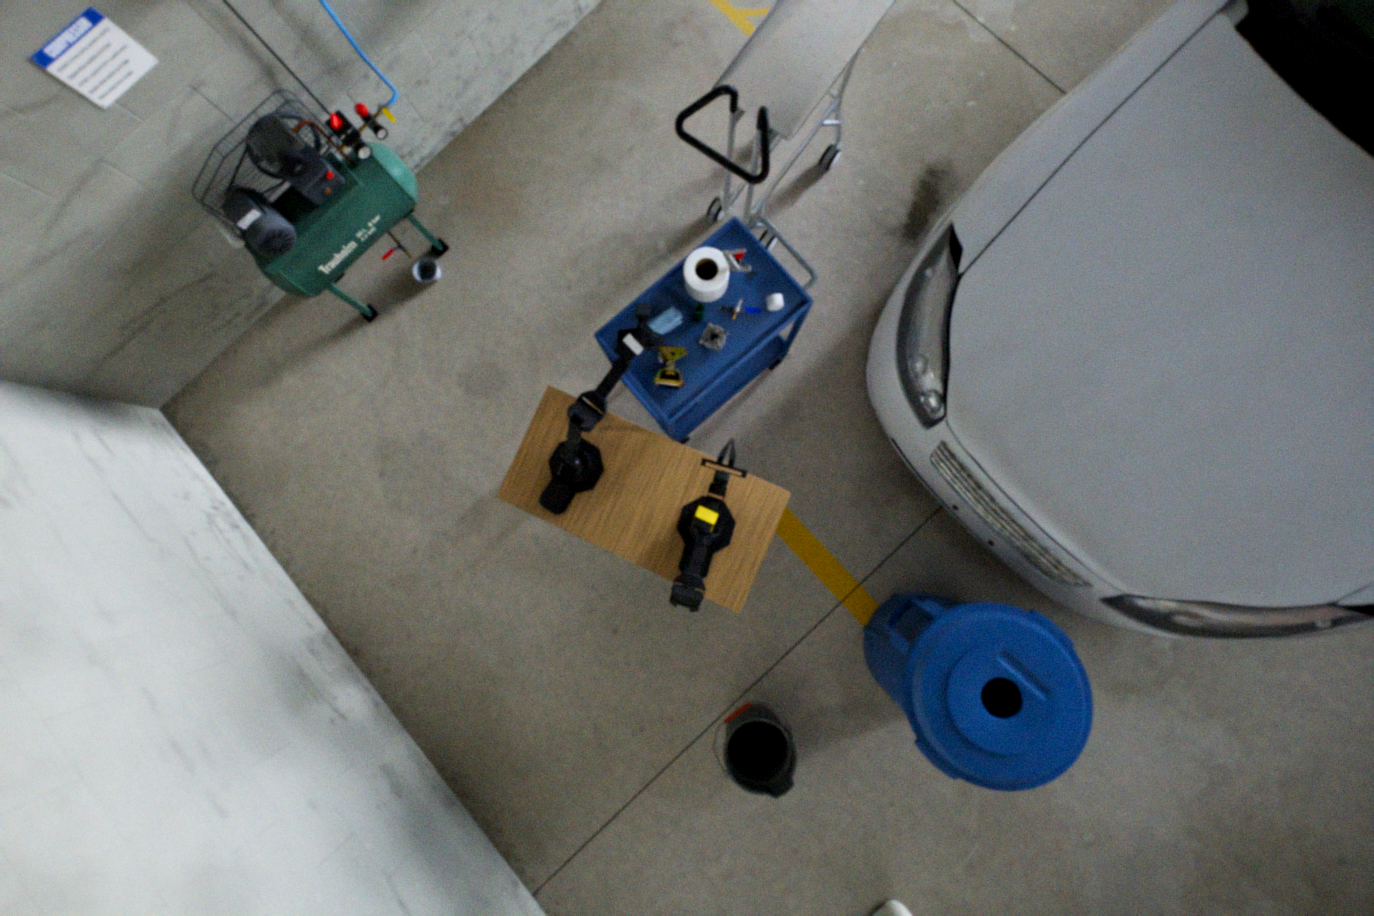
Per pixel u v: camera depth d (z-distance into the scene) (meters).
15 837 1.464
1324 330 1.746
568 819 2.687
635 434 2.241
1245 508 1.793
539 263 3.000
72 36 1.827
